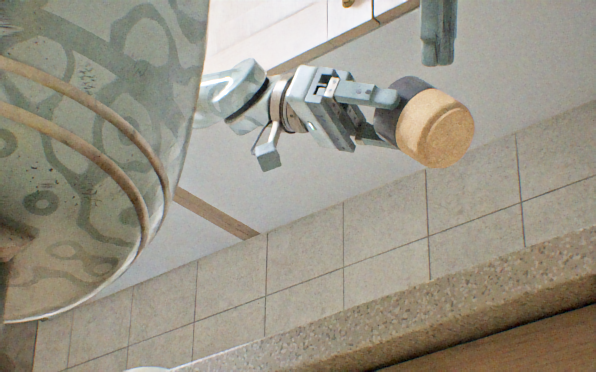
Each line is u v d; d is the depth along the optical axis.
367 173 1.912
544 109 1.766
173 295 2.154
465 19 1.605
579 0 1.570
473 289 0.958
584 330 0.921
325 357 1.027
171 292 2.161
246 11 1.786
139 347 2.157
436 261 1.814
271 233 2.060
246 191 1.961
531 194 1.753
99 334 2.241
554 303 0.937
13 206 0.850
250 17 1.778
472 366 0.972
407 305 0.993
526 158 1.784
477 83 1.718
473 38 1.636
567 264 0.912
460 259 1.787
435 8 1.393
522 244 1.728
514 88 1.726
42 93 0.828
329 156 1.874
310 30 1.676
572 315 0.933
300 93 1.470
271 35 1.726
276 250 2.036
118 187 0.872
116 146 0.862
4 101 0.818
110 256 0.911
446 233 1.823
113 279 0.956
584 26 1.613
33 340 2.353
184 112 0.917
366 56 1.671
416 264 1.835
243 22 1.785
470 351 0.979
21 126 0.823
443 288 0.976
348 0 1.642
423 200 1.876
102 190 0.863
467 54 1.665
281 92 1.509
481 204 1.803
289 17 1.716
